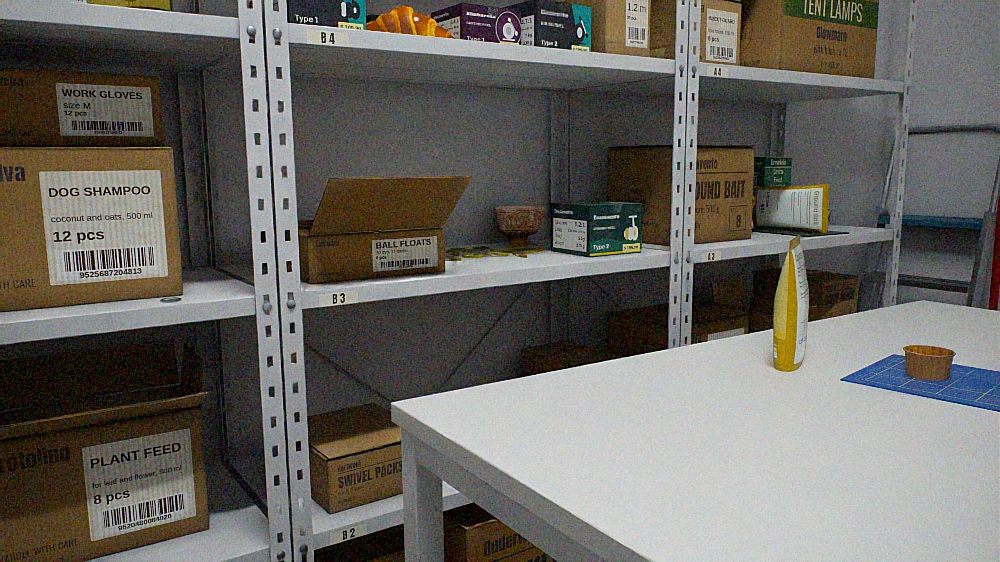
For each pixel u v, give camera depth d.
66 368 1.327
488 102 1.914
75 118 1.122
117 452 1.220
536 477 0.835
